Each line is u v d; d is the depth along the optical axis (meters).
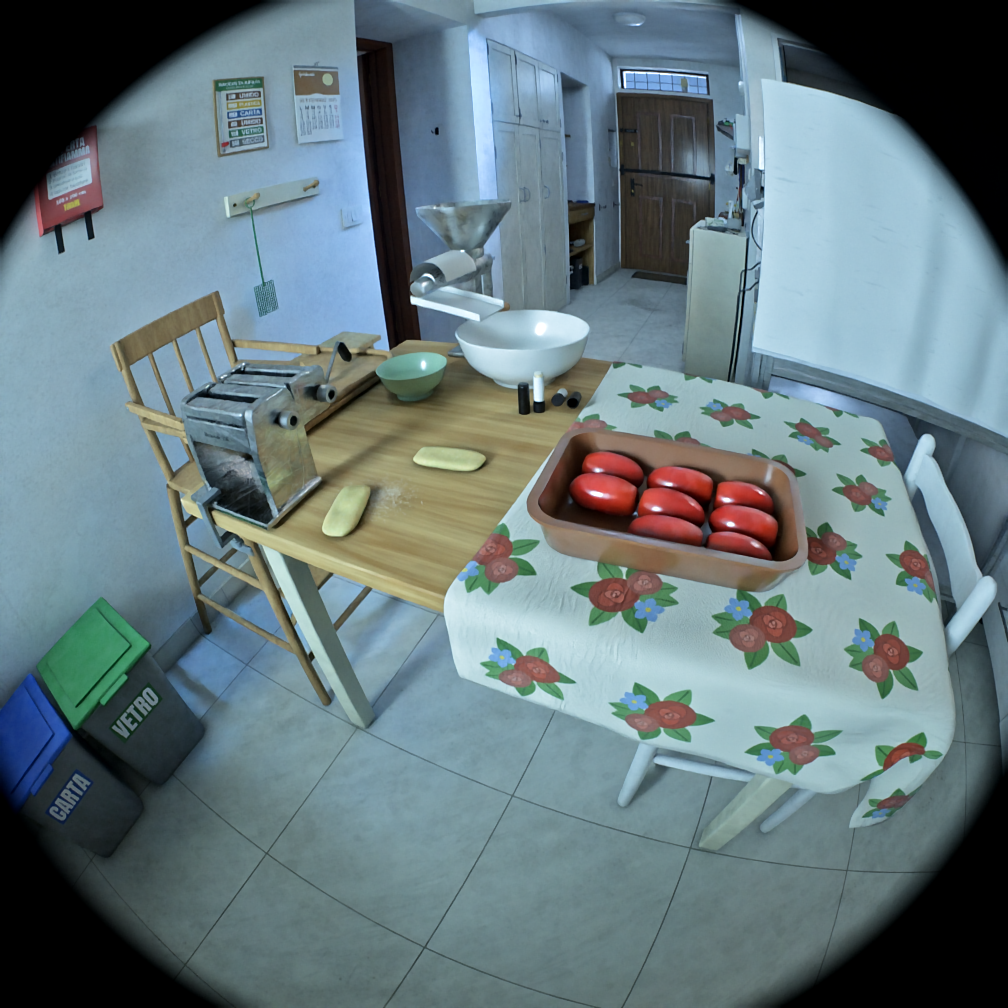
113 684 0.844
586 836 0.953
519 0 1.540
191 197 1.008
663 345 3.175
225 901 0.785
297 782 1.073
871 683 0.390
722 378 2.674
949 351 0.758
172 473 1.110
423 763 1.125
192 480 1.097
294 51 1.016
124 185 0.796
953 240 0.610
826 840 0.818
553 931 0.775
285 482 0.659
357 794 1.055
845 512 0.604
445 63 1.872
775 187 0.788
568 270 3.831
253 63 0.920
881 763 0.381
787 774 0.457
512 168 2.586
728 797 0.976
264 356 1.483
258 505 0.671
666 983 0.634
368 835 0.970
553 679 0.547
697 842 0.900
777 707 0.416
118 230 0.847
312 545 0.619
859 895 0.669
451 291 0.983
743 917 0.724
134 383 0.963
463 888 0.869
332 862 0.909
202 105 0.868
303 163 1.315
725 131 2.918
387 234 2.646
